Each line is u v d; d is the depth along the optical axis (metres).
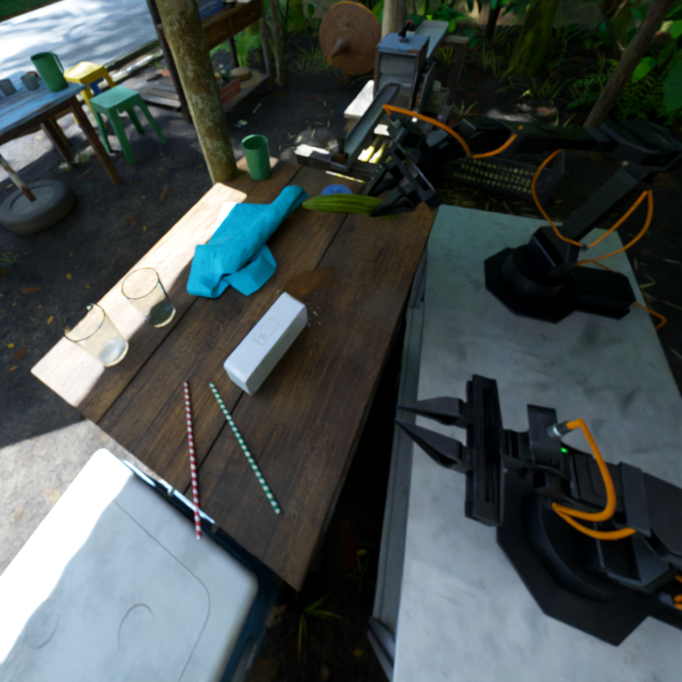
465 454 0.420
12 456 1.374
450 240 1.036
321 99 3.125
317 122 2.865
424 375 0.782
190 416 0.595
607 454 0.657
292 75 3.481
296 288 0.755
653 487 0.387
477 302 0.892
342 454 0.542
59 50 4.504
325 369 0.632
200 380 0.639
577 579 0.503
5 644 0.572
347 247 0.820
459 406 0.448
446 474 0.658
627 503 0.380
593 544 0.491
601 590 0.490
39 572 0.628
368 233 0.844
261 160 0.970
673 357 1.405
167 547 0.635
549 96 2.736
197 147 2.770
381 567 0.976
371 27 2.461
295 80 3.415
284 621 1.015
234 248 0.783
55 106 2.022
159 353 0.682
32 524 1.222
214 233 0.886
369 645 0.971
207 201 0.978
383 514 1.156
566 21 3.187
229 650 0.552
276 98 3.215
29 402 1.513
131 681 0.534
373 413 1.363
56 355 0.699
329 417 0.578
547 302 0.851
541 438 0.356
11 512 1.251
